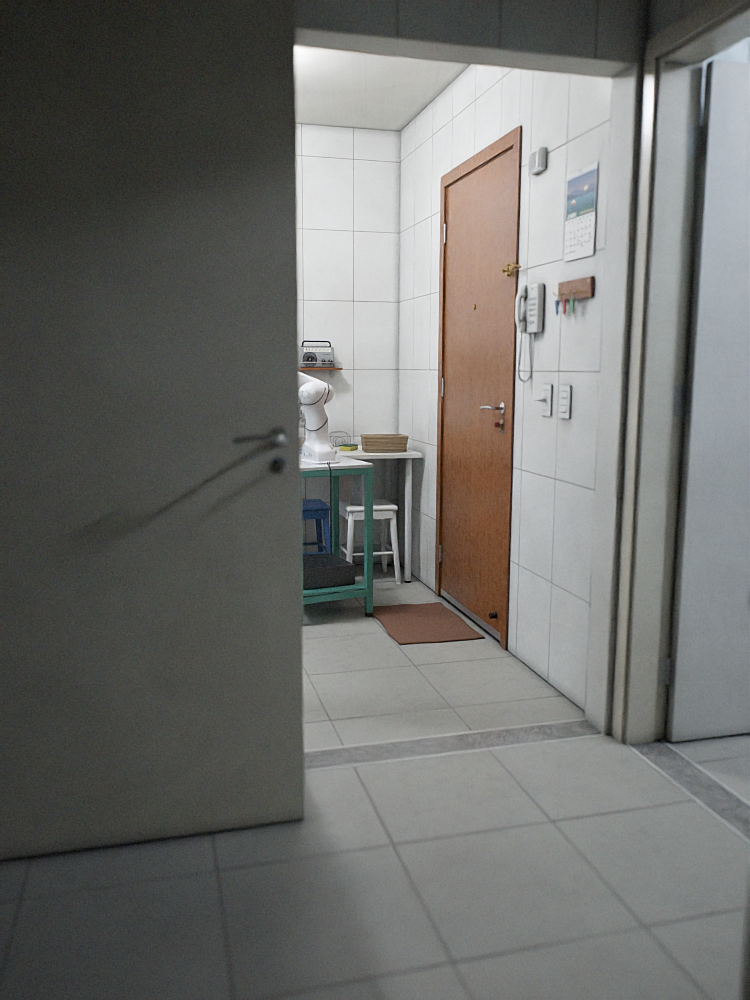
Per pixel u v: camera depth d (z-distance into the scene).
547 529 3.246
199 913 1.895
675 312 2.553
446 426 4.325
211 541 2.100
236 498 2.100
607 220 2.683
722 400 2.606
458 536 4.213
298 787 2.259
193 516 2.079
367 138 4.870
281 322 2.063
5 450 1.945
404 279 4.937
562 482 3.111
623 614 2.711
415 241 4.708
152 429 2.023
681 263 2.547
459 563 4.213
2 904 1.925
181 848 2.152
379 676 3.352
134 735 2.123
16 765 2.060
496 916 1.888
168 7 1.894
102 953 1.765
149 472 2.036
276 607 2.168
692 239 2.550
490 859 2.107
